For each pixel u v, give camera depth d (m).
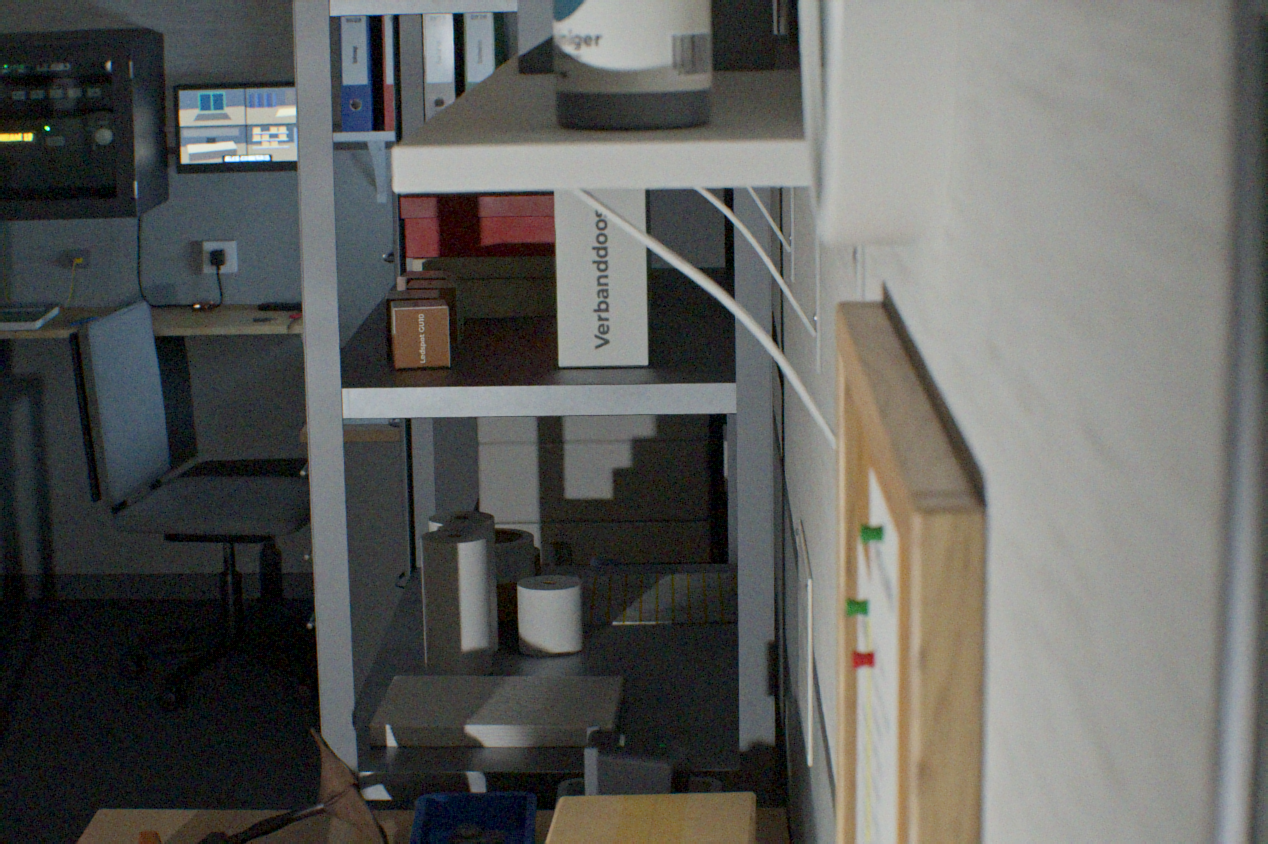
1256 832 0.364
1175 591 0.474
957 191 0.868
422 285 2.921
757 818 2.641
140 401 6.359
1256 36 0.344
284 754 5.837
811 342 2.020
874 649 1.076
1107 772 0.556
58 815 5.429
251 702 6.236
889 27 0.842
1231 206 0.357
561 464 4.423
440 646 3.078
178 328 6.660
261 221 7.026
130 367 6.310
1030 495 0.687
